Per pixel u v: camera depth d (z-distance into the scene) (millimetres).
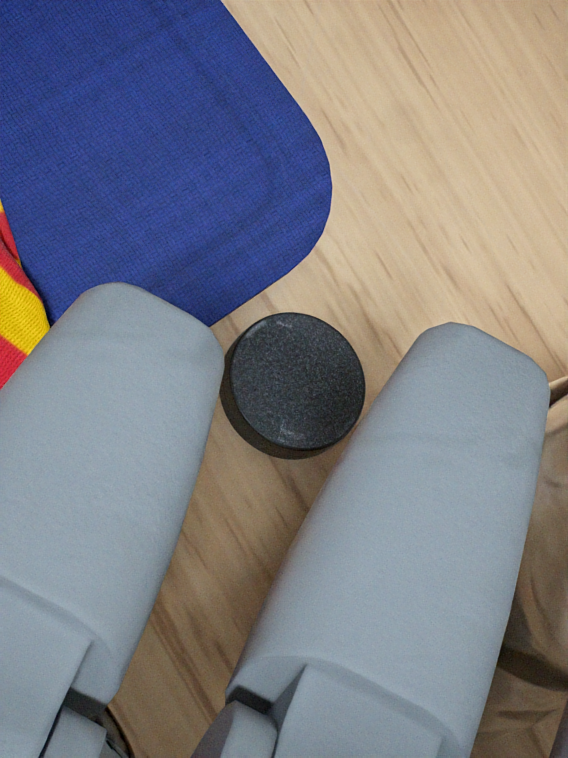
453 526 127
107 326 124
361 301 341
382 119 351
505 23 365
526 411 136
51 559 113
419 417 132
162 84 336
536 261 354
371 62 354
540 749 329
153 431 120
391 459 129
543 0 369
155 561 117
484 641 125
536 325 350
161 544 118
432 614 123
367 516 126
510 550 129
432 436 131
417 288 345
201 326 127
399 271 344
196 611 316
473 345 137
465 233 351
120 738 282
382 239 345
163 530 118
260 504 325
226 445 326
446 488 129
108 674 114
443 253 348
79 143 329
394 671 120
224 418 327
